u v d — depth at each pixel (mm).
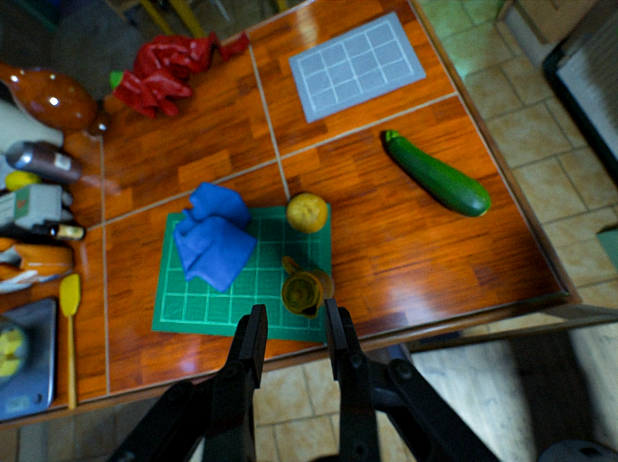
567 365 300
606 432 280
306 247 384
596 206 1055
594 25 984
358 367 87
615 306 970
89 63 2119
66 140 579
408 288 340
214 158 466
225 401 77
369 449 60
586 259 1023
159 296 426
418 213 358
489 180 346
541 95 1204
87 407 416
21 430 1341
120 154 527
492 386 313
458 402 318
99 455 1335
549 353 307
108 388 415
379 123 403
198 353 390
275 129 448
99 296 459
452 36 1382
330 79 440
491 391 312
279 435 1149
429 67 404
